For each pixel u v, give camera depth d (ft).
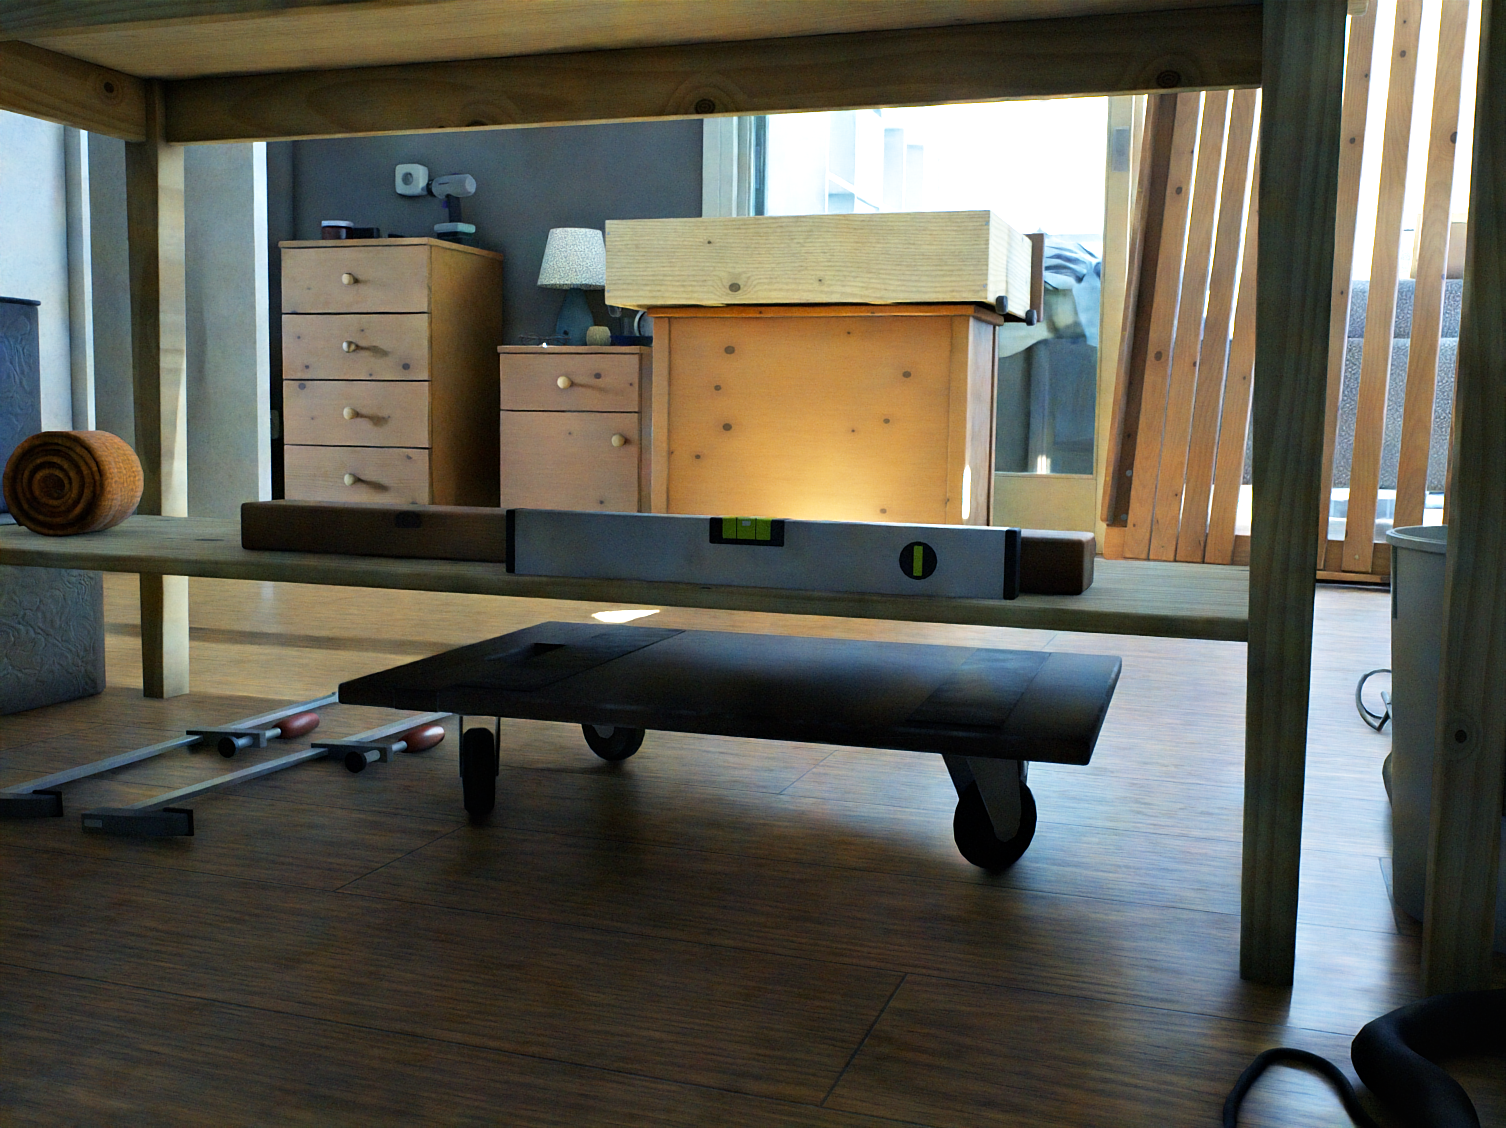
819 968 3.030
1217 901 3.498
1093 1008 2.847
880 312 10.724
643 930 3.235
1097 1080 2.535
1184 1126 2.374
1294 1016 2.824
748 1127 2.347
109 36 4.834
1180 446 11.058
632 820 4.112
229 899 3.393
